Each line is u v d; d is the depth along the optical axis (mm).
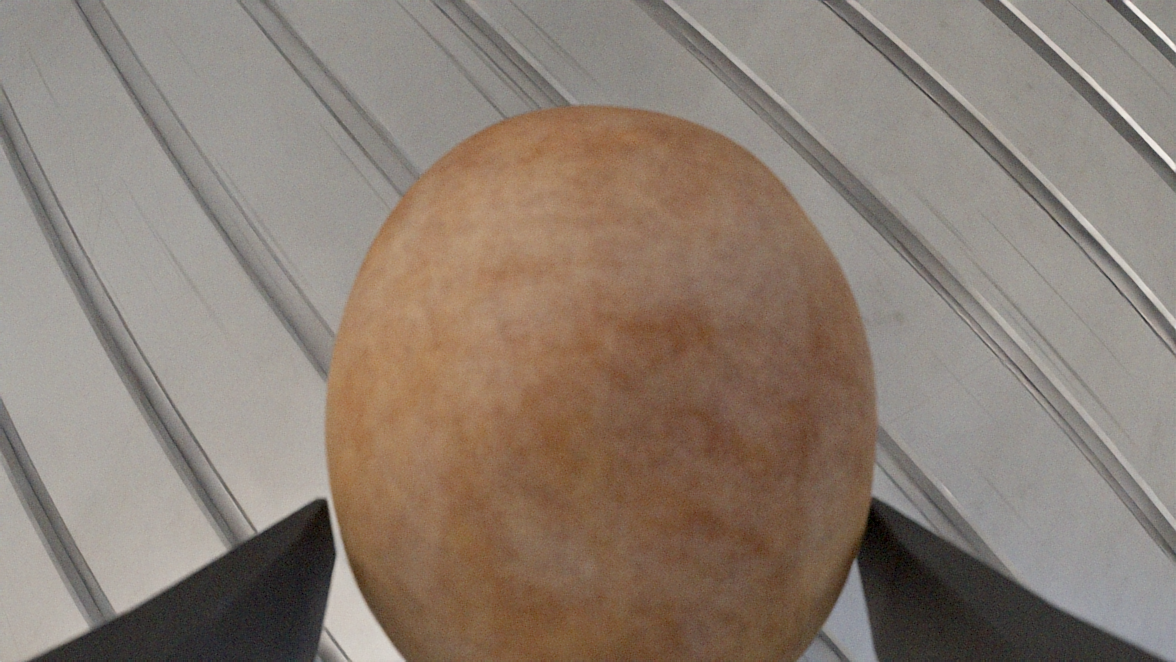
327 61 296
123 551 241
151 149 286
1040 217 273
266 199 278
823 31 297
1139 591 233
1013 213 274
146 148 286
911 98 288
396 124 286
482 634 94
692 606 93
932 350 259
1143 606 231
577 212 105
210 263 271
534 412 94
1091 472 245
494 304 100
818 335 104
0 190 283
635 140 114
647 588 92
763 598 96
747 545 95
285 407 256
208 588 94
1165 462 245
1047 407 265
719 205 108
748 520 95
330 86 306
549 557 92
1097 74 293
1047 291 265
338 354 114
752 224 107
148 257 272
